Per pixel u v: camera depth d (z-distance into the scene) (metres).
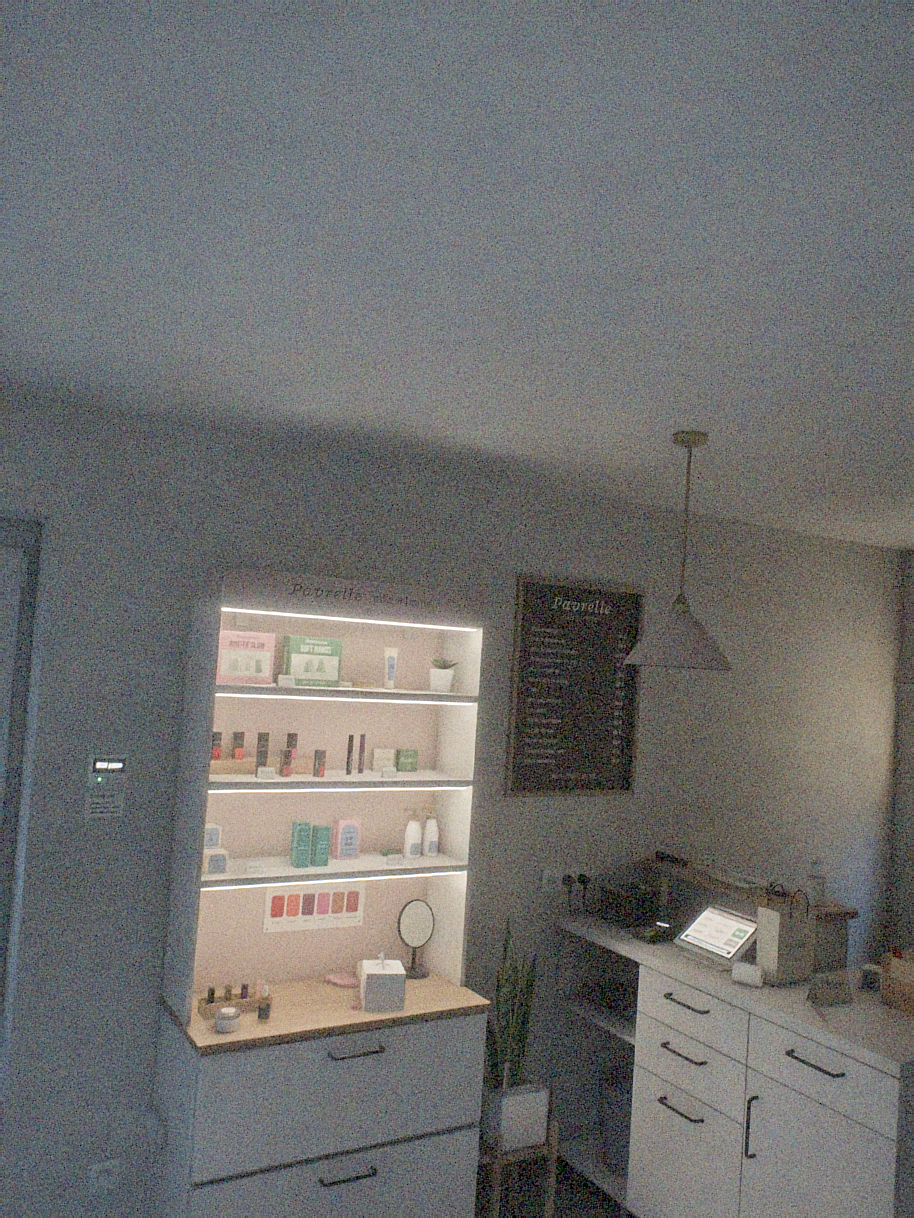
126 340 2.171
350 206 1.447
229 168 1.355
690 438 2.647
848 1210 2.497
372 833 3.225
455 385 2.358
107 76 1.152
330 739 3.149
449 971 3.171
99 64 1.129
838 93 1.092
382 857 3.147
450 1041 2.922
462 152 1.272
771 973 2.967
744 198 1.345
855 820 4.509
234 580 2.740
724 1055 2.885
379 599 2.970
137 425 2.861
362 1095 2.774
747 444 2.761
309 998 2.928
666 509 3.918
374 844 3.229
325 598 2.880
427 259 1.621
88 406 2.791
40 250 1.691
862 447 2.708
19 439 2.699
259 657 2.878
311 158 1.313
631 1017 3.404
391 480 3.287
